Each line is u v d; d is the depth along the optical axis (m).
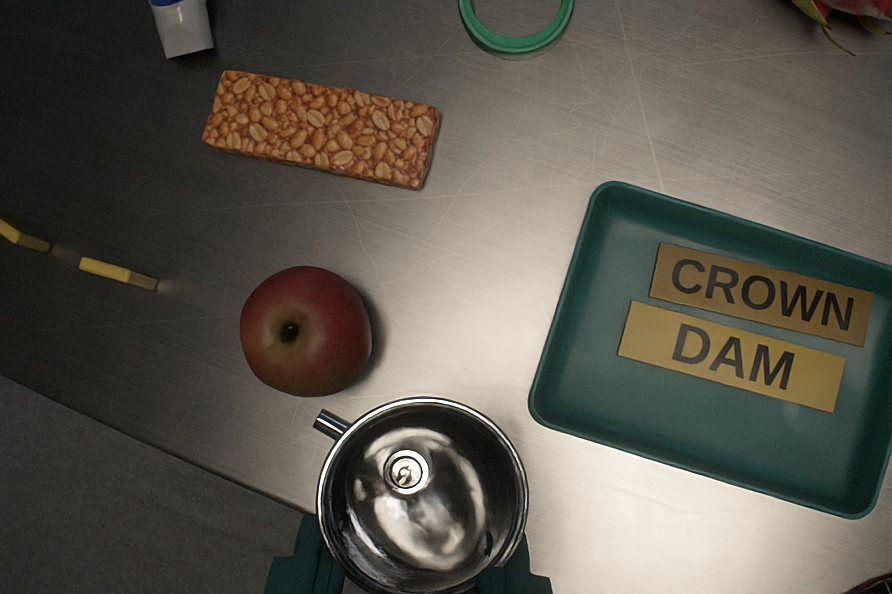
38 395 1.391
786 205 0.432
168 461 1.354
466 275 0.446
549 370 0.427
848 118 0.434
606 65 0.450
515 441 0.434
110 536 1.351
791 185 0.433
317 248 0.456
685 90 0.445
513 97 0.454
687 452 0.419
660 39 0.449
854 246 0.426
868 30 0.438
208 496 1.341
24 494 1.375
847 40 0.438
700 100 0.443
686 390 0.425
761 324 0.424
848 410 0.415
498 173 0.450
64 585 1.350
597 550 0.424
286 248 0.458
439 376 0.442
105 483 1.362
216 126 0.454
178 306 0.461
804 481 0.413
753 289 0.424
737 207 0.435
